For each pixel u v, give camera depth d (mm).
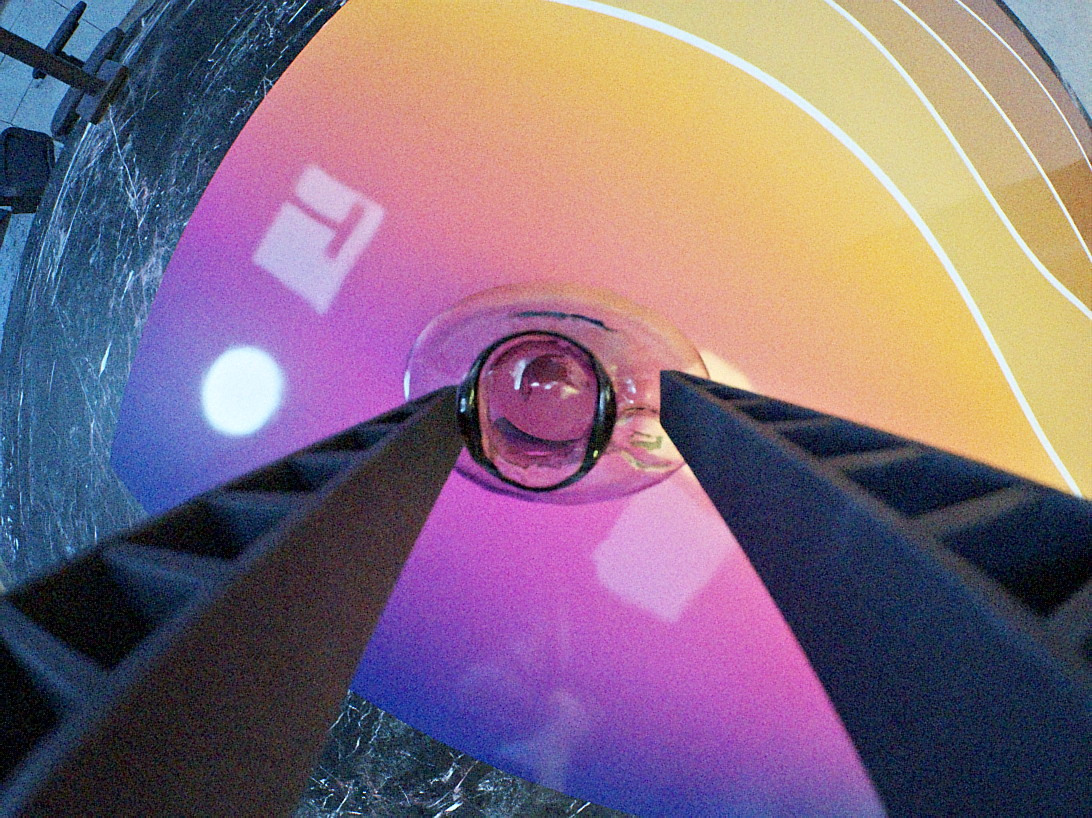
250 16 175
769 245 180
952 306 176
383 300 190
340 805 229
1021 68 143
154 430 203
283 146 184
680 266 183
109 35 320
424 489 66
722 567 195
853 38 162
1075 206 155
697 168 178
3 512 232
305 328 193
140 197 190
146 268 195
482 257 187
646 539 195
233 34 177
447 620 204
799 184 176
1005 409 179
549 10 172
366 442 64
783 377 186
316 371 194
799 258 180
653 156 179
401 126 182
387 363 193
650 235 183
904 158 169
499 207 184
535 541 197
